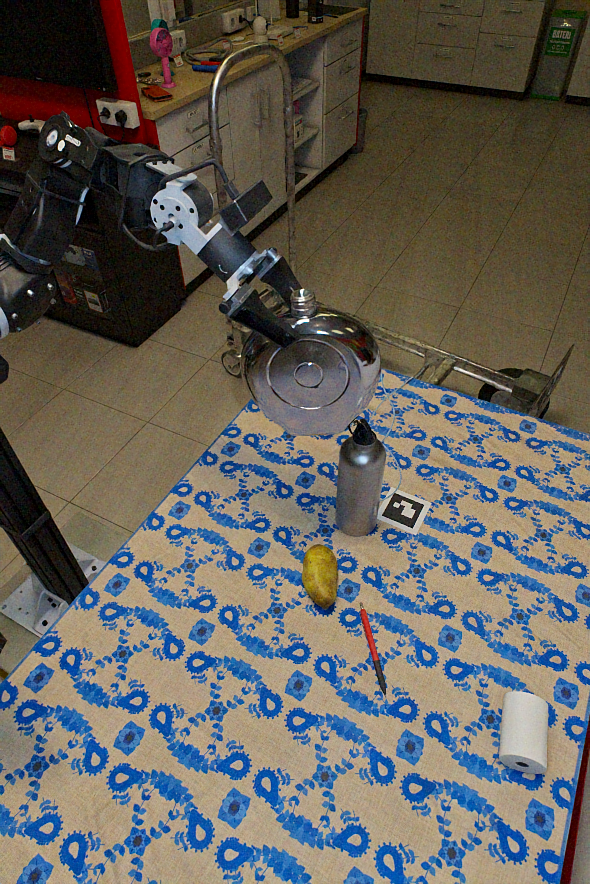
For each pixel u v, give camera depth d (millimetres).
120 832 683
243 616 873
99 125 2311
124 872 656
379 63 5331
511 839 673
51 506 2001
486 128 4576
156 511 1013
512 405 2101
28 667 822
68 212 777
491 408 1186
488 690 792
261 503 1022
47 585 1137
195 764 733
